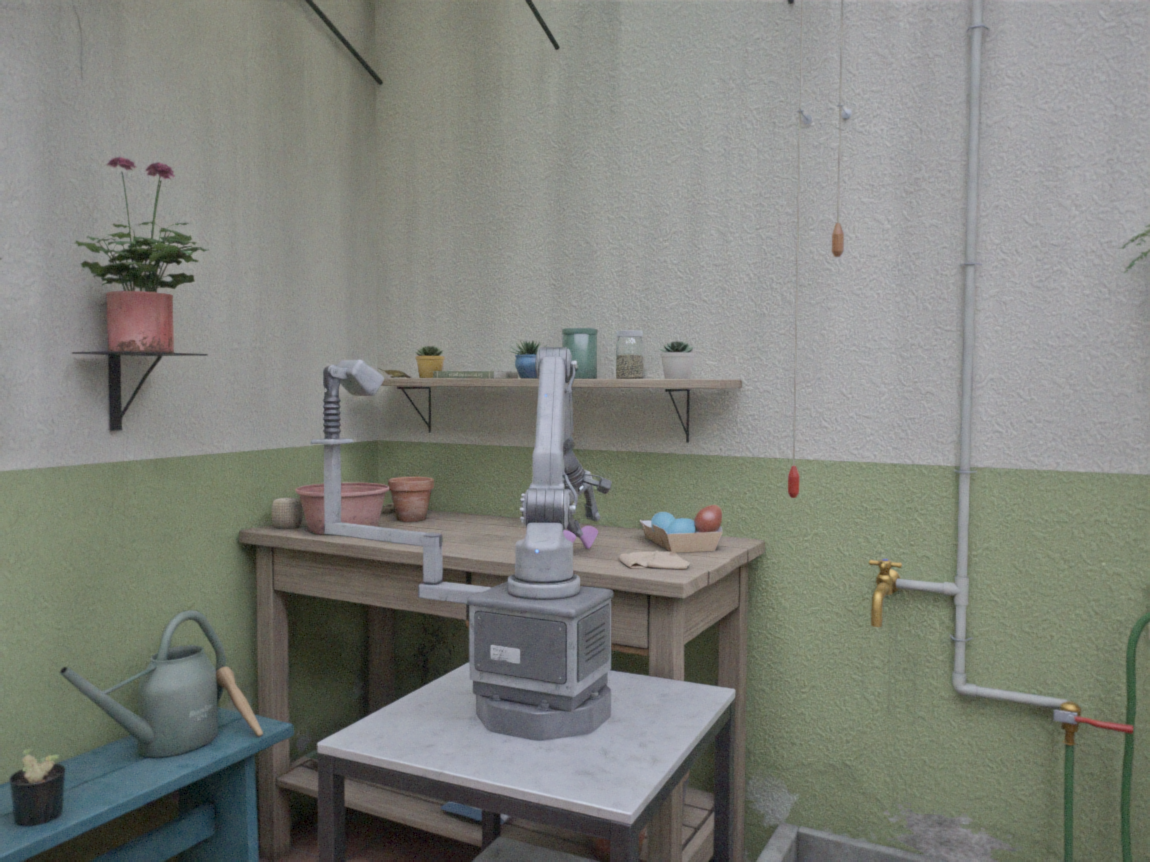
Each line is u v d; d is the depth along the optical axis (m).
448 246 2.597
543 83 2.426
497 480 2.550
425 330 2.649
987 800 1.973
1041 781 1.920
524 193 2.468
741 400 2.200
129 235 1.875
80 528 1.914
